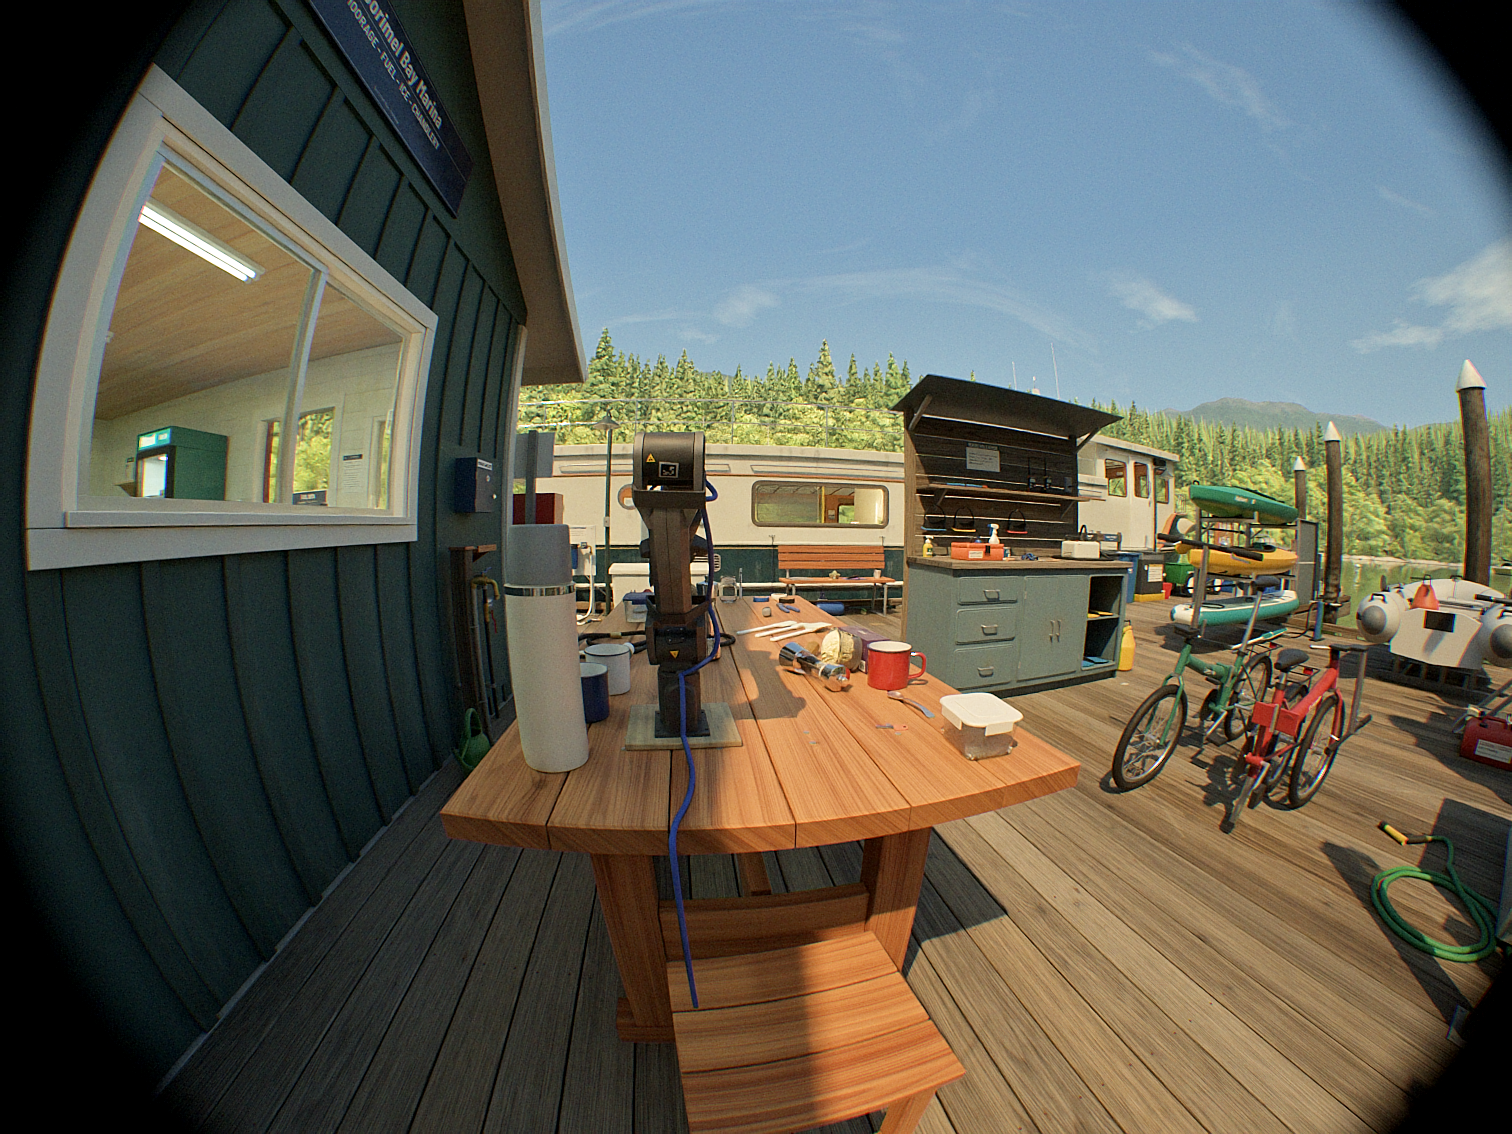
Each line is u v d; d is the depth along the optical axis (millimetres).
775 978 510
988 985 791
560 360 3273
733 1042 391
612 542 6299
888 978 500
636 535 6366
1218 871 928
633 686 914
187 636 512
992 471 3418
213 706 565
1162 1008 555
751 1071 347
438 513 1865
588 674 782
